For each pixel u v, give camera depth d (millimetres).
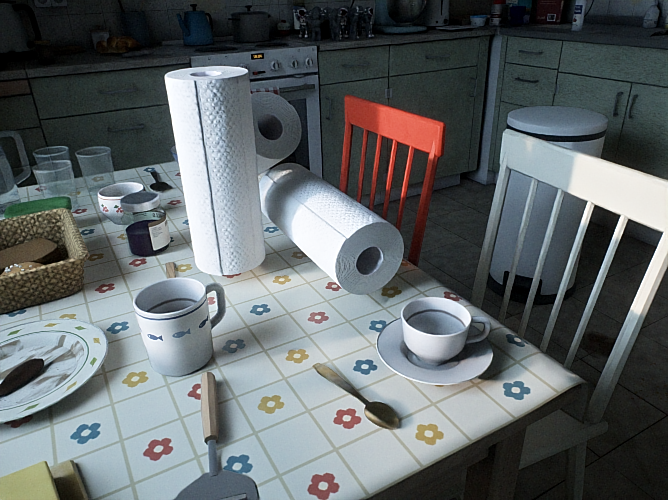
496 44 2920
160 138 2229
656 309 2007
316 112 2532
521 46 2775
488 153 3180
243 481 478
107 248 919
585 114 1897
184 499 463
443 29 2811
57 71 1935
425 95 2820
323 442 517
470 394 572
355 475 482
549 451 869
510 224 2035
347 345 655
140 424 545
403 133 1228
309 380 599
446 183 3235
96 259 883
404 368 588
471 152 3151
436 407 556
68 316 730
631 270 2277
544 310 2023
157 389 592
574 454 952
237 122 686
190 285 636
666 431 1471
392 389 582
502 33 2837
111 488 476
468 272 2300
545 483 1333
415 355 627
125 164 2200
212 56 2201
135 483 480
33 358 642
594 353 1783
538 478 1346
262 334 680
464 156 3135
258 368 620
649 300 805
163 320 569
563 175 929
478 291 1165
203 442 522
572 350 947
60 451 516
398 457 499
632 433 1470
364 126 1371
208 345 622
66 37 2422
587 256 2401
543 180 976
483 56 2911
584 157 883
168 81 664
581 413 620
